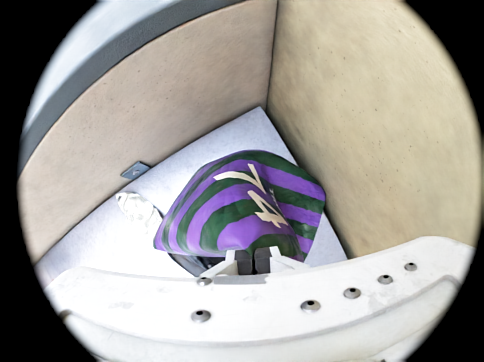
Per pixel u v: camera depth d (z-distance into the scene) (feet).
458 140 0.218
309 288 0.216
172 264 1.005
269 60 0.768
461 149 0.218
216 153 1.074
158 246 0.748
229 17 0.459
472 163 0.198
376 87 0.375
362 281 0.206
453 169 0.255
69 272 0.218
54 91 0.302
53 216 0.761
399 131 0.378
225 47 0.580
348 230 0.989
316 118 0.744
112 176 0.904
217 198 0.563
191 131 1.007
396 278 0.190
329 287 0.211
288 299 0.202
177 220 0.631
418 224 0.430
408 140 0.362
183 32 0.436
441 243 0.218
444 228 0.324
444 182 0.293
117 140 0.694
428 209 0.372
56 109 0.350
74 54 0.307
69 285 0.185
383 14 0.222
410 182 0.412
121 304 0.180
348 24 0.322
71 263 0.996
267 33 0.597
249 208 0.535
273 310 0.186
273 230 0.502
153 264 1.004
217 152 1.075
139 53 0.416
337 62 0.448
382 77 0.339
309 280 0.232
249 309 0.191
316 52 0.499
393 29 0.229
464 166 0.222
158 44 0.427
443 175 0.290
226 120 1.109
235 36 0.550
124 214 1.039
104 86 0.432
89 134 0.549
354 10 0.276
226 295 0.217
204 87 0.735
